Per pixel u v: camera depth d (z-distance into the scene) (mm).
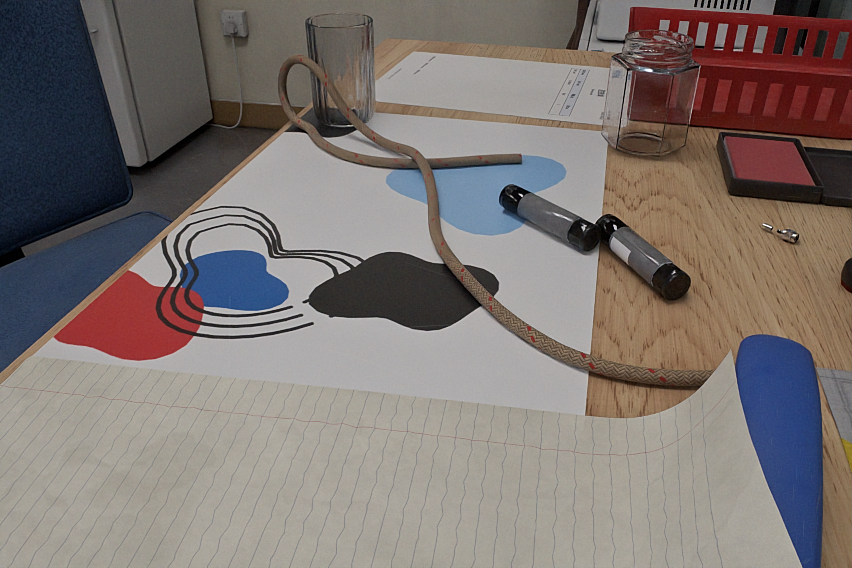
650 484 318
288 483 330
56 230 1075
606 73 877
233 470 336
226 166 2448
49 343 420
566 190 595
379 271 488
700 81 839
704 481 284
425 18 2386
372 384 389
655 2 1364
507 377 394
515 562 294
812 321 438
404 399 378
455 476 333
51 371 398
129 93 2233
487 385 388
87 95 1049
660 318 442
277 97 2673
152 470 336
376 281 477
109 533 306
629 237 487
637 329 432
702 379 382
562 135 700
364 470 336
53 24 983
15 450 346
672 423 343
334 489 327
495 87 829
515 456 344
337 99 676
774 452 273
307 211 564
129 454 345
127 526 309
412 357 409
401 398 379
